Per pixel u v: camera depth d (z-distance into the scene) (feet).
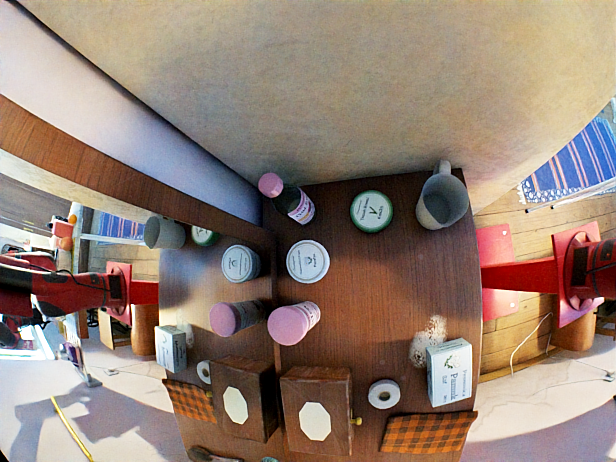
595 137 2.565
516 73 0.489
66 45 0.251
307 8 0.408
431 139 1.009
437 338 1.102
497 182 1.520
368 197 1.337
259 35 0.481
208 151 1.052
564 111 0.556
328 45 0.532
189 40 0.445
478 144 1.008
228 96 0.707
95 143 0.483
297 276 1.258
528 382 1.793
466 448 1.171
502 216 3.322
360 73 0.640
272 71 0.621
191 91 0.646
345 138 1.027
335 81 0.679
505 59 0.452
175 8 0.329
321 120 0.892
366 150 1.135
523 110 0.665
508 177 1.406
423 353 1.101
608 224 2.165
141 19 0.317
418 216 1.248
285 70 0.622
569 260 0.963
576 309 0.832
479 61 0.501
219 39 0.469
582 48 0.208
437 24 0.413
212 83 0.632
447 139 0.996
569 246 0.987
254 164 1.233
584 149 2.730
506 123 0.787
